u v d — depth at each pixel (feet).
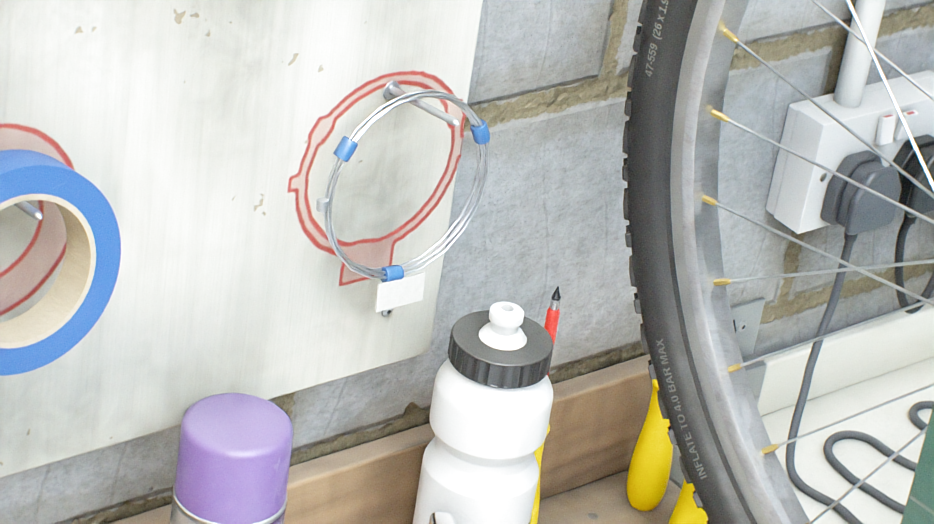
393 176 4.679
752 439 4.765
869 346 6.152
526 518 4.998
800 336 6.035
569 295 5.397
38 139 4.107
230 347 4.627
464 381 4.822
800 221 5.599
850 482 5.801
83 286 4.099
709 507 4.807
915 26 5.714
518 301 5.298
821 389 6.110
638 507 5.582
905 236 5.811
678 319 4.808
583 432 5.542
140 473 4.830
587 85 5.101
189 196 4.379
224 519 4.500
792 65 5.497
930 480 4.089
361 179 4.629
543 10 4.910
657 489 5.545
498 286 5.233
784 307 5.932
